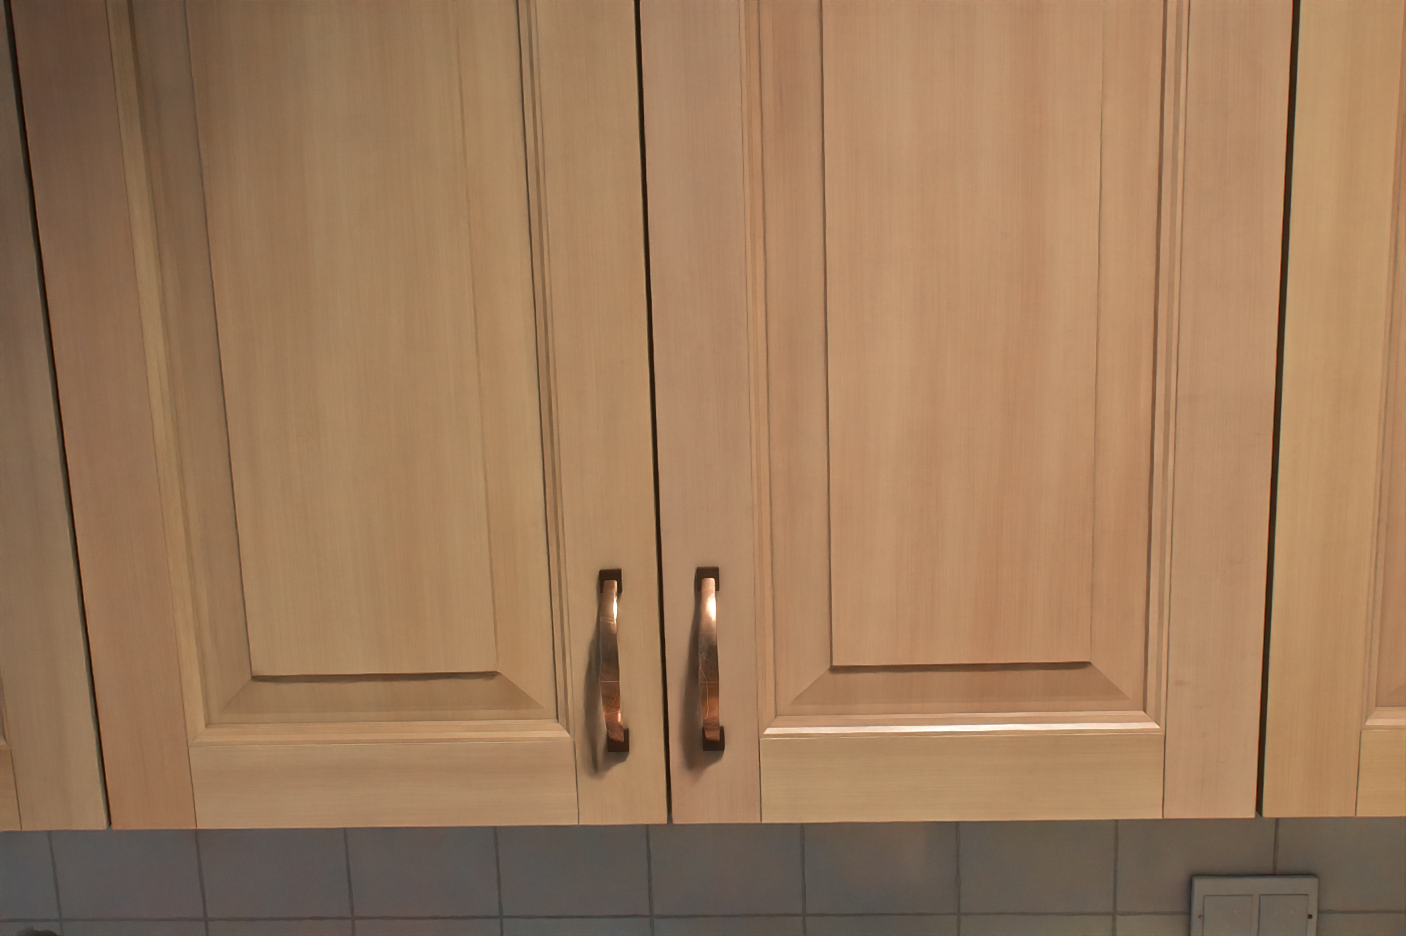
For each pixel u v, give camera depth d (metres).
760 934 1.219
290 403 0.820
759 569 0.826
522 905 1.225
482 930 1.232
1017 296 0.786
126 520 0.839
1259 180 0.766
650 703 0.844
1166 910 1.194
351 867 1.227
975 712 0.844
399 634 0.845
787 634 0.840
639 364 0.804
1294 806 0.835
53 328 0.818
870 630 0.828
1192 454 0.797
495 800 0.862
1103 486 0.809
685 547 0.824
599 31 0.769
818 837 1.198
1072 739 0.834
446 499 0.827
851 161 0.777
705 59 0.769
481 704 0.859
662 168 0.782
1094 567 0.817
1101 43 0.757
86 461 0.833
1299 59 0.753
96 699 0.863
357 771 0.863
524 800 0.861
